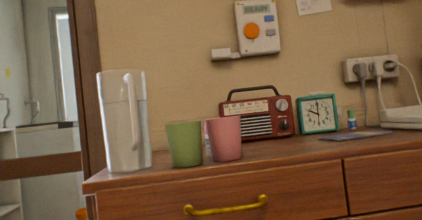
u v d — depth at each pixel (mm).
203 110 1039
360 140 701
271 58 1068
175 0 1048
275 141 884
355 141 693
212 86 1045
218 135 611
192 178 565
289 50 1075
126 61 1024
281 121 940
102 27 1022
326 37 1089
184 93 1036
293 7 1084
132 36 1029
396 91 1103
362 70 1023
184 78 1038
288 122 941
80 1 1012
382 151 606
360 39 1100
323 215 581
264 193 573
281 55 1072
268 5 1038
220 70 1050
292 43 1077
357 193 589
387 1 1116
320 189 583
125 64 1023
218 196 565
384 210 604
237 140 619
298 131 1065
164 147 1022
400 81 1107
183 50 1042
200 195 562
